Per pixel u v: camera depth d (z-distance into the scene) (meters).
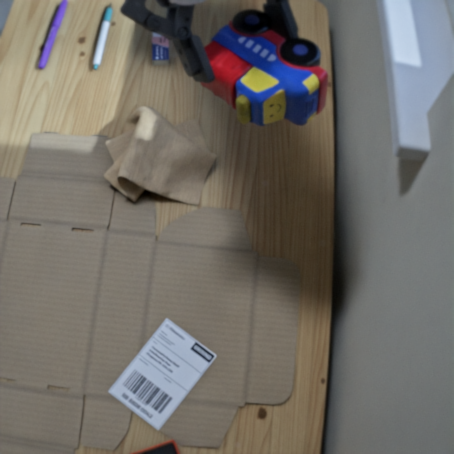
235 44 0.456
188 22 0.426
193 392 0.703
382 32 0.539
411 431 0.453
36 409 0.697
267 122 0.464
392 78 0.507
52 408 0.698
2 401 0.700
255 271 0.747
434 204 0.465
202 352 0.717
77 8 0.883
